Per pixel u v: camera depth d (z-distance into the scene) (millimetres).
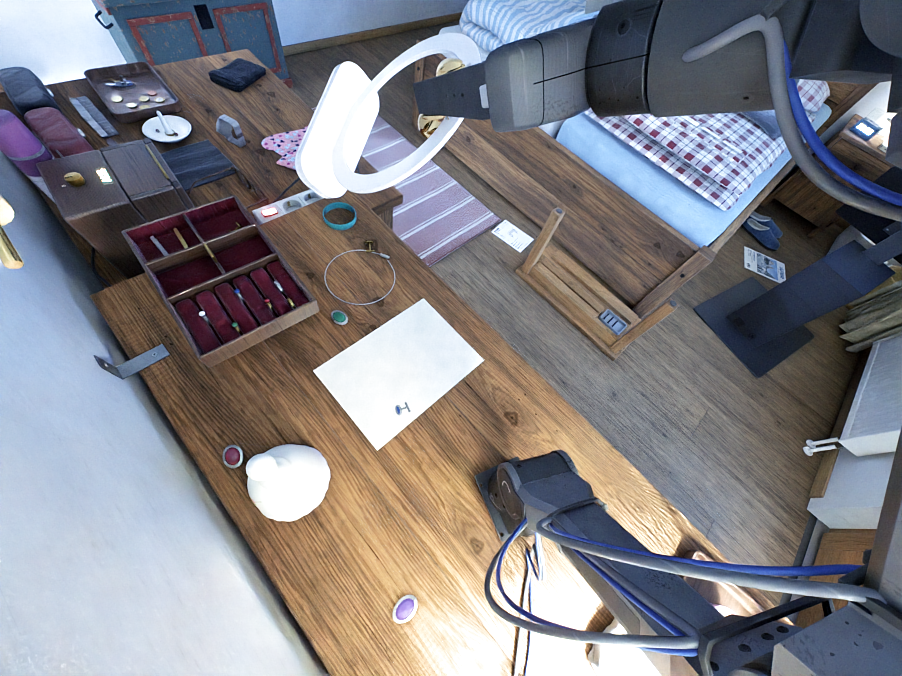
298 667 401
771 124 1633
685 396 1702
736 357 1878
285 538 455
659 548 530
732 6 136
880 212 134
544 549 502
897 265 2156
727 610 457
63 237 765
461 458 541
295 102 1041
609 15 168
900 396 1472
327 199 747
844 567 141
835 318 2169
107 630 221
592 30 172
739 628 170
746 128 1643
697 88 156
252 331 456
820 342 2045
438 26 3096
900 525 115
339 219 726
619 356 1746
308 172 329
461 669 425
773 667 142
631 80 170
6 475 232
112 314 552
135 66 963
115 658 213
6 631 173
